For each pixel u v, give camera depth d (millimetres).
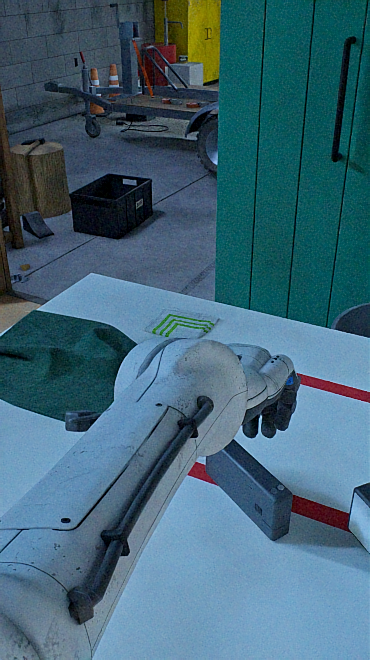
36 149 3911
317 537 790
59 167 3926
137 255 3474
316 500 844
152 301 1341
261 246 2361
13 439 957
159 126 6183
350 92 1955
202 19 7563
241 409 485
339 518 816
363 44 1876
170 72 7090
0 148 3280
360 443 942
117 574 279
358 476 882
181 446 360
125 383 469
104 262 3397
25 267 3347
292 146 2127
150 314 1292
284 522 774
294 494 853
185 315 1277
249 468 794
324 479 877
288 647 664
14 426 984
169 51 7081
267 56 2034
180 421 384
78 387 1065
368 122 1968
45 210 3979
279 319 1269
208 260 3408
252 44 2041
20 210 4020
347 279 2244
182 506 836
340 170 2081
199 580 736
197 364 451
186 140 5688
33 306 2970
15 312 2920
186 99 5174
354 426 976
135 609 704
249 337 1209
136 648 664
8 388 1064
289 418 723
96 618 255
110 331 1222
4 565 247
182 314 1281
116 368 1092
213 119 4492
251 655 656
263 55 2048
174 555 768
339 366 1121
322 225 2200
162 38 7549
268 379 605
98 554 269
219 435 469
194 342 457
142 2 7220
